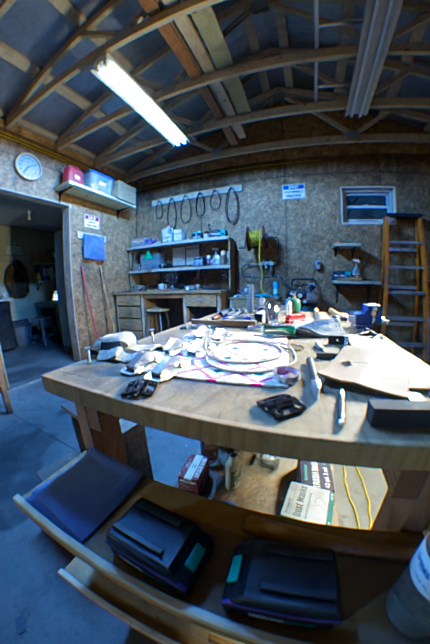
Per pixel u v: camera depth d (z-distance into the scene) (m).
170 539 0.230
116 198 2.755
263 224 2.924
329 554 0.195
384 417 0.231
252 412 0.291
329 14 1.140
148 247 3.377
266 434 0.248
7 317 3.117
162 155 2.948
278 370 0.412
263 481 0.780
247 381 0.381
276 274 2.984
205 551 0.233
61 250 2.768
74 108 1.790
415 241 2.159
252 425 0.262
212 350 0.553
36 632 0.326
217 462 0.893
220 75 1.367
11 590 0.416
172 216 3.351
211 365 0.452
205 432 0.277
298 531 0.262
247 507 0.667
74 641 0.333
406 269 2.404
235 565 0.208
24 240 3.681
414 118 1.805
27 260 3.778
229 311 1.285
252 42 1.572
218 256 3.024
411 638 0.114
